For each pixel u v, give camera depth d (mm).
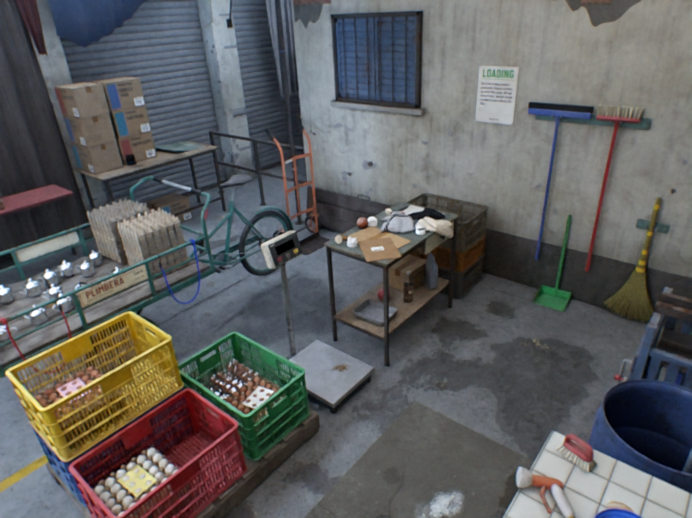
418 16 3678
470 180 3986
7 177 4541
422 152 4176
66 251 5048
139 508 2017
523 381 3023
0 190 4508
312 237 5009
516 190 3765
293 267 4503
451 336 3464
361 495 2364
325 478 2465
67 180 4936
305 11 4387
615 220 3386
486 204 3978
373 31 3998
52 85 4670
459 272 3771
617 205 3340
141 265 3140
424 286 3656
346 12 4120
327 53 4413
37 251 3286
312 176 4775
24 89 4463
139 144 5076
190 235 5268
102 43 5128
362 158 4629
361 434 2708
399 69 3989
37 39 4312
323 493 2389
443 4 3568
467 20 3503
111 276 2765
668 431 1944
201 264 3333
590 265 3622
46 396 2217
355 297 3988
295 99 7435
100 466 2230
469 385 3014
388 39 3955
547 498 1441
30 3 4222
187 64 5923
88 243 5203
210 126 6399
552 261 3802
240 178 3837
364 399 2948
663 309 2057
